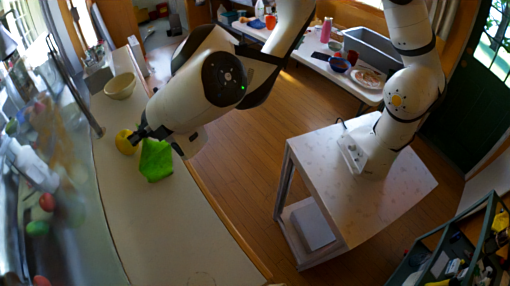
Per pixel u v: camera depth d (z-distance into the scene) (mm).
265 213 1393
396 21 336
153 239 424
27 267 255
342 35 1483
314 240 1032
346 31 1353
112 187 508
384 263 1096
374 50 1198
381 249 1167
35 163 389
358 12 1744
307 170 645
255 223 1345
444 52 1223
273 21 1575
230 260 404
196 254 410
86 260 354
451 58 1179
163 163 565
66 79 429
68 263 336
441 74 358
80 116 710
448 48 1170
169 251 409
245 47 306
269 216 1378
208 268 390
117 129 658
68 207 444
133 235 425
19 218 348
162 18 4460
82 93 828
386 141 504
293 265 1152
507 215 401
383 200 565
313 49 1417
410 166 642
